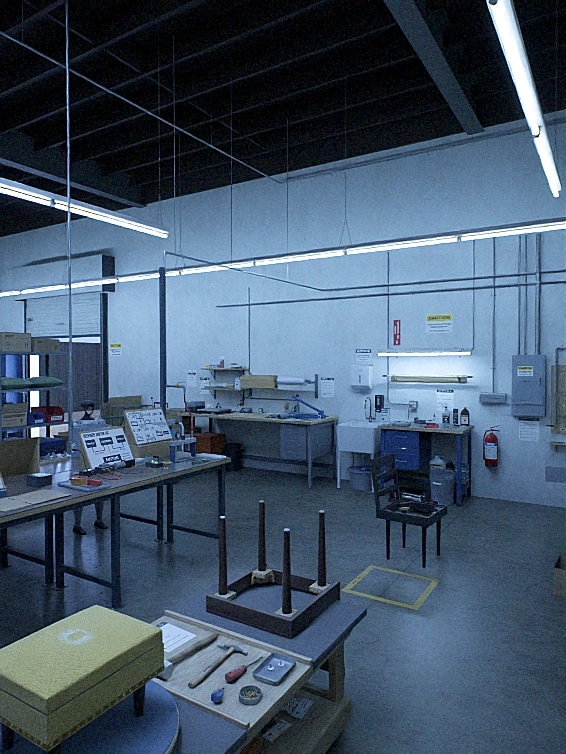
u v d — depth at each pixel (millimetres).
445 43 5195
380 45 5551
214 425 8844
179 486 7177
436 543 4909
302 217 7870
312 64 5984
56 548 3946
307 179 7812
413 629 3337
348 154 7400
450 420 6769
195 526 5433
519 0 4836
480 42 5598
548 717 2510
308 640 2157
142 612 3571
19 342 6020
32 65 5754
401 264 7075
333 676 2384
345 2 4974
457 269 6687
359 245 5634
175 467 4209
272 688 1854
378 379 7279
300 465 7969
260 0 4888
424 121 6824
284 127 7616
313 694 2436
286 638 2173
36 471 3901
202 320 8940
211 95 6706
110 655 1474
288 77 6154
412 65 5990
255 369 8376
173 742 1515
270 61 5562
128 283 9882
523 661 2978
